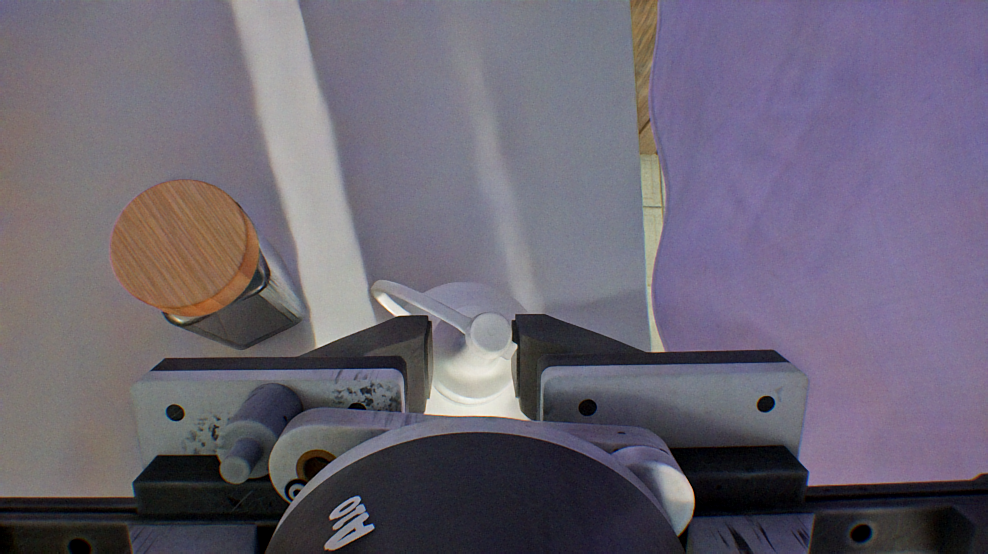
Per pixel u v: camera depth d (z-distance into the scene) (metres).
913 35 0.171
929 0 0.167
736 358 0.104
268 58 0.353
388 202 0.340
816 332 0.211
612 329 0.337
